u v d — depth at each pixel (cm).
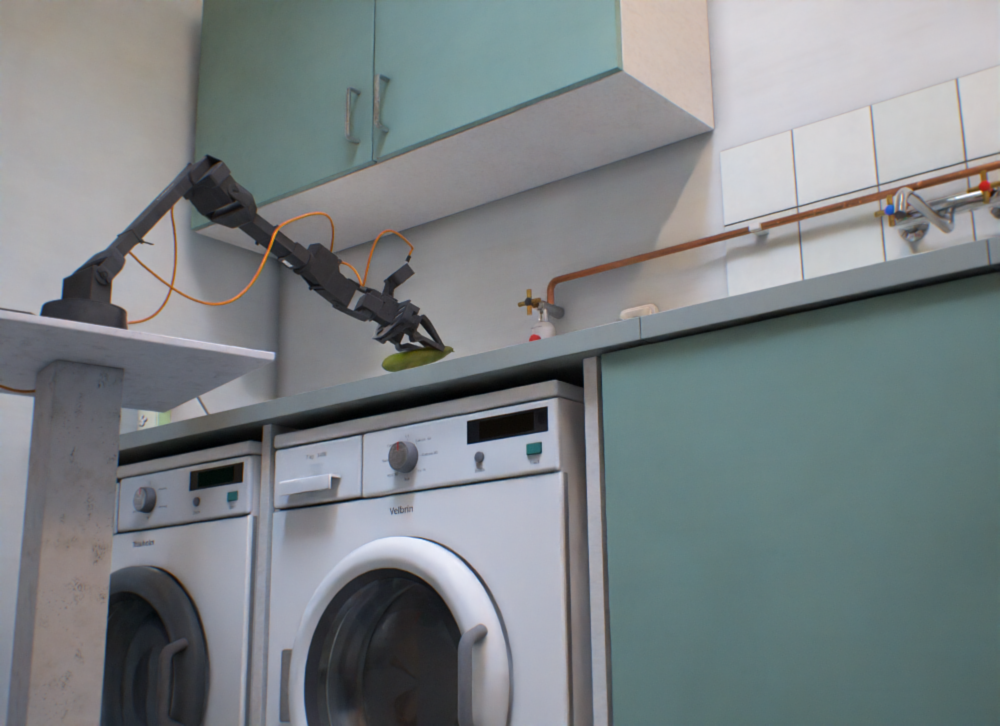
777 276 221.0
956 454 133.4
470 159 248.8
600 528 163.6
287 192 265.3
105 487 177.5
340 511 195.4
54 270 263.9
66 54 275.5
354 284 226.2
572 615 165.7
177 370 184.3
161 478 227.2
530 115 229.8
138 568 222.1
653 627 153.5
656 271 239.1
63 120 272.0
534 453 171.6
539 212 261.5
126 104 285.9
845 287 144.2
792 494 144.9
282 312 310.7
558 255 255.8
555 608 165.1
